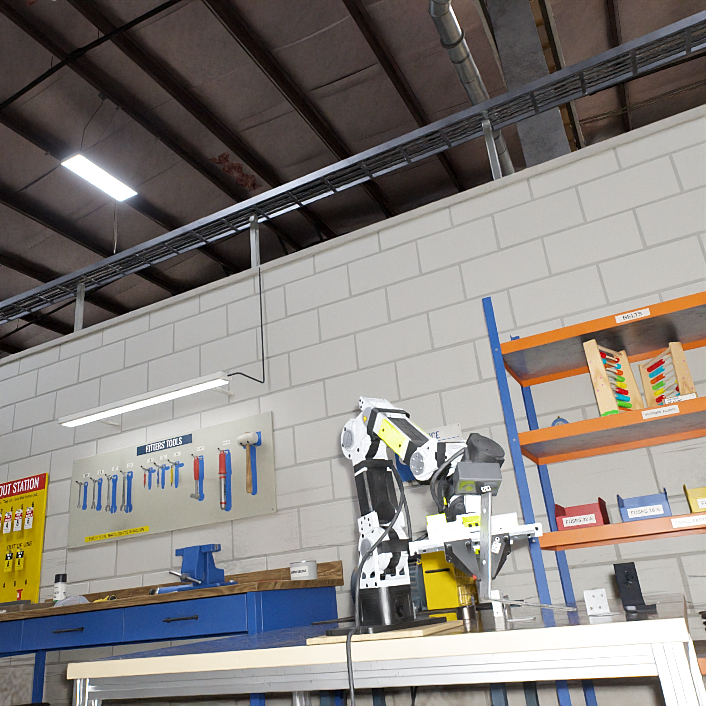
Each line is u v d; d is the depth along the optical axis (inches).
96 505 147.71
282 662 44.64
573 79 126.35
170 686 49.05
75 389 163.70
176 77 379.22
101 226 492.65
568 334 89.21
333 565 115.90
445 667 40.36
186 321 152.56
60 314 595.04
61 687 137.27
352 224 544.40
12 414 172.49
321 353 131.77
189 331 151.12
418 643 40.80
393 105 407.64
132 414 151.61
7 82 362.42
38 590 148.28
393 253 130.91
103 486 148.46
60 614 109.18
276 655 45.00
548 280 113.91
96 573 142.17
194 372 146.50
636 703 89.59
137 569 137.27
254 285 145.98
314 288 137.63
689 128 110.25
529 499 84.97
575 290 111.11
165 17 337.54
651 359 102.05
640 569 94.17
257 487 128.79
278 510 125.54
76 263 528.70
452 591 87.04
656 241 107.16
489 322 95.07
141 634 99.59
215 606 94.94
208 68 370.89
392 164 145.76
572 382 106.70
